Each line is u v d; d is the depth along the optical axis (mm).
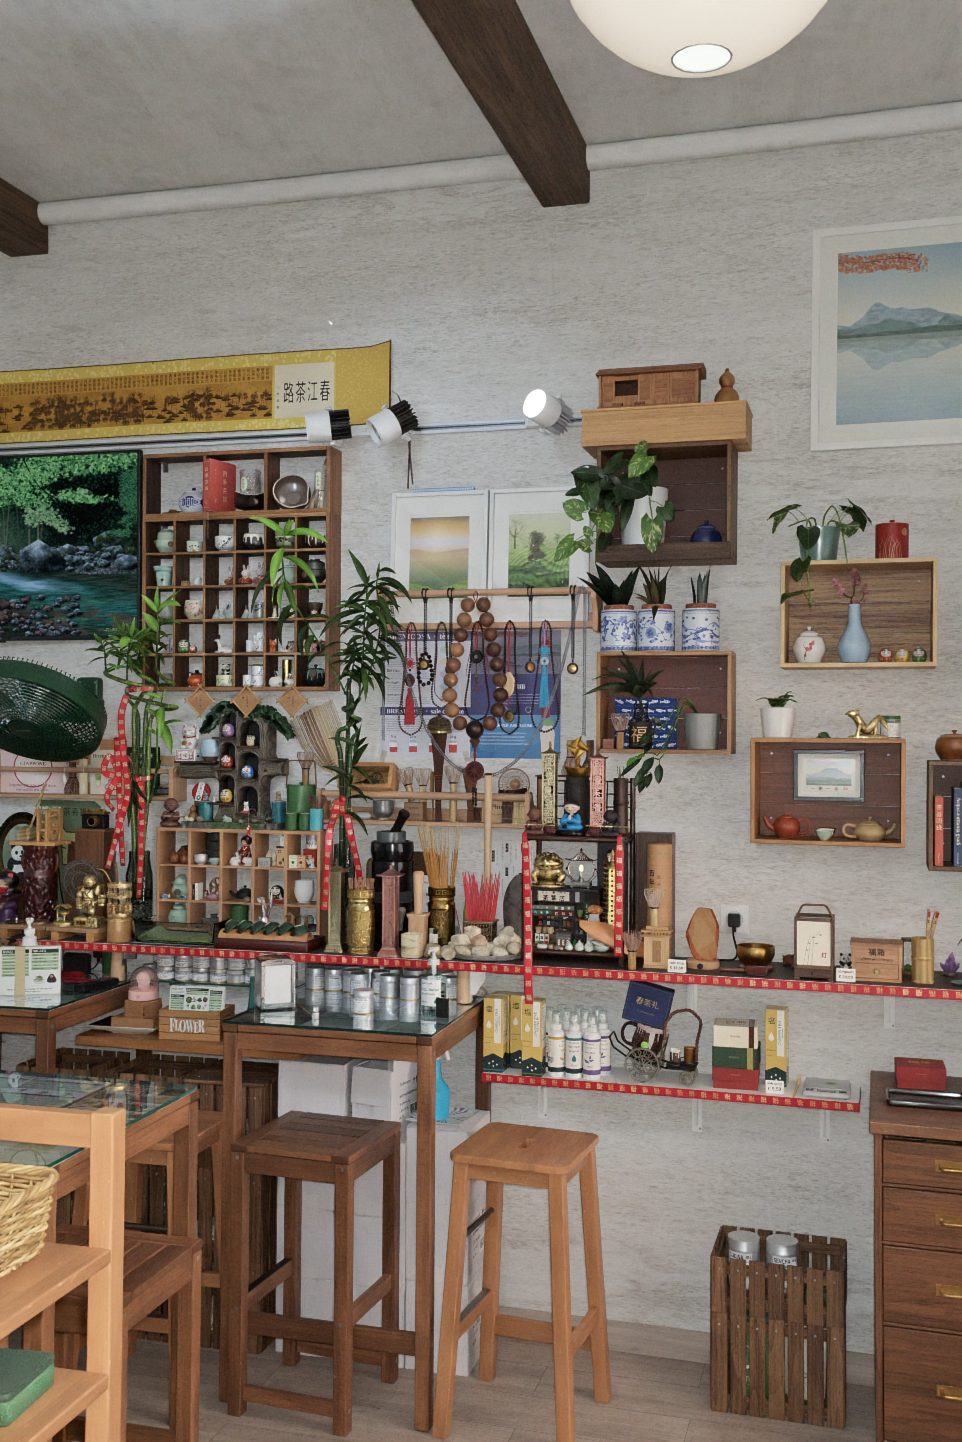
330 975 4401
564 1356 3655
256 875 4487
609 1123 4304
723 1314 3922
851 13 3515
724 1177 4209
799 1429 3835
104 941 4479
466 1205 3794
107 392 4780
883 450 4091
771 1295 3888
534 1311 4357
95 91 3966
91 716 4328
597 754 4142
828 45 3675
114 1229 1507
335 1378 3777
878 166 4099
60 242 4833
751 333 4195
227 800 4532
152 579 4672
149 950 4399
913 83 3889
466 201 4439
